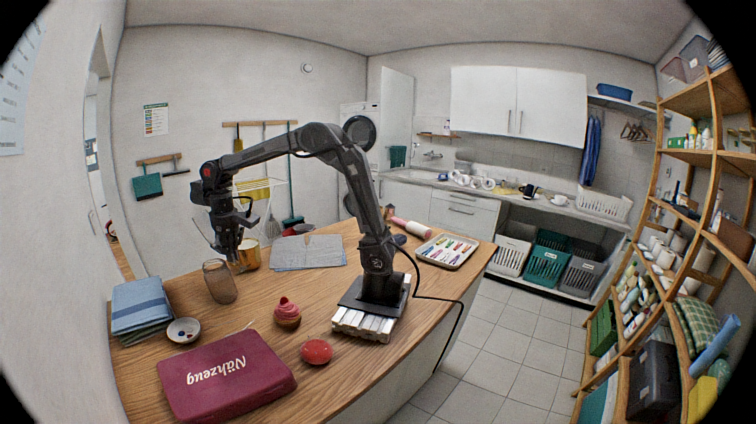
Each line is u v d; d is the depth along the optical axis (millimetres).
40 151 164
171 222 1702
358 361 405
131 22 659
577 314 1449
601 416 387
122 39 735
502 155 2151
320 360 380
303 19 1491
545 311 1561
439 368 1175
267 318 505
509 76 1543
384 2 1221
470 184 1957
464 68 1756
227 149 1914
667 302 417
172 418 199
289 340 447
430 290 634
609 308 1111
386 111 2266
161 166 1506
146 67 1054
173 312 457
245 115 1918
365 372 379
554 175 1867
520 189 2023
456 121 2016
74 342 160
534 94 1477
